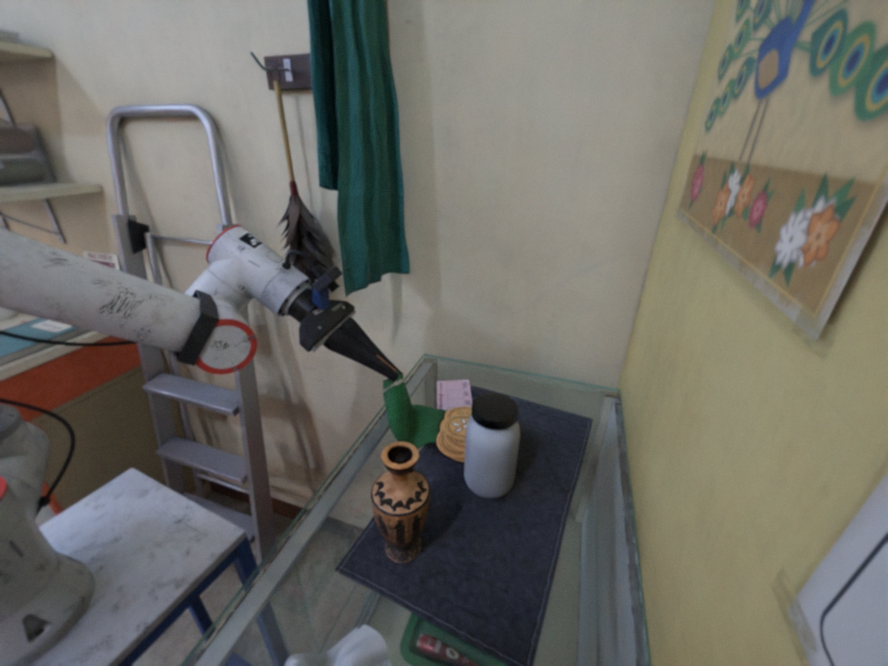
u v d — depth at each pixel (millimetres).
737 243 338
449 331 961
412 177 826
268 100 859
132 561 594
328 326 612
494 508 553
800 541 209
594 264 779
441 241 866
